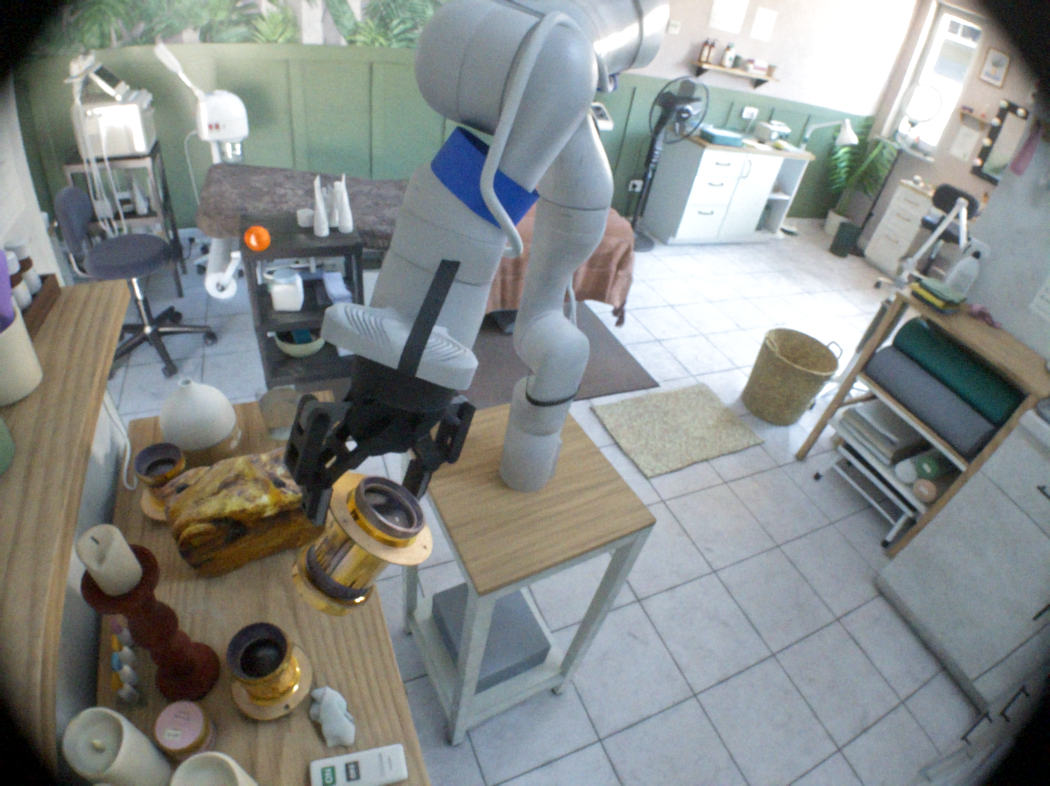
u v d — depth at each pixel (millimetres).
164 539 721
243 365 2300
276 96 2851
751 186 3944
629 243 2569
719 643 1623
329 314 288
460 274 315
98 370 429
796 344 2589
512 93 261
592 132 585
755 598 1768
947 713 1490
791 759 1362
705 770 1324
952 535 1528
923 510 1838
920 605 1646
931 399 1771
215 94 2380
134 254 1930
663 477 2153
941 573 1570
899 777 1328
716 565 1854
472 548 827
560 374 757
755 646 1628
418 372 294
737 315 3356
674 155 3839
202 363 2271
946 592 1557
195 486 644
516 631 1314
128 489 773
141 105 2061
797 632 1683
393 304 321
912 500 1876
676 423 2422
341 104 3022
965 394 1717
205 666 590
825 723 1451
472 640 875
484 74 270
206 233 1847
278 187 2167
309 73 2844
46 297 471
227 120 2433
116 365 2173
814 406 2669
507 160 283
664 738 1380
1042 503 1265
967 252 1830
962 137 3936
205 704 569
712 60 3649
